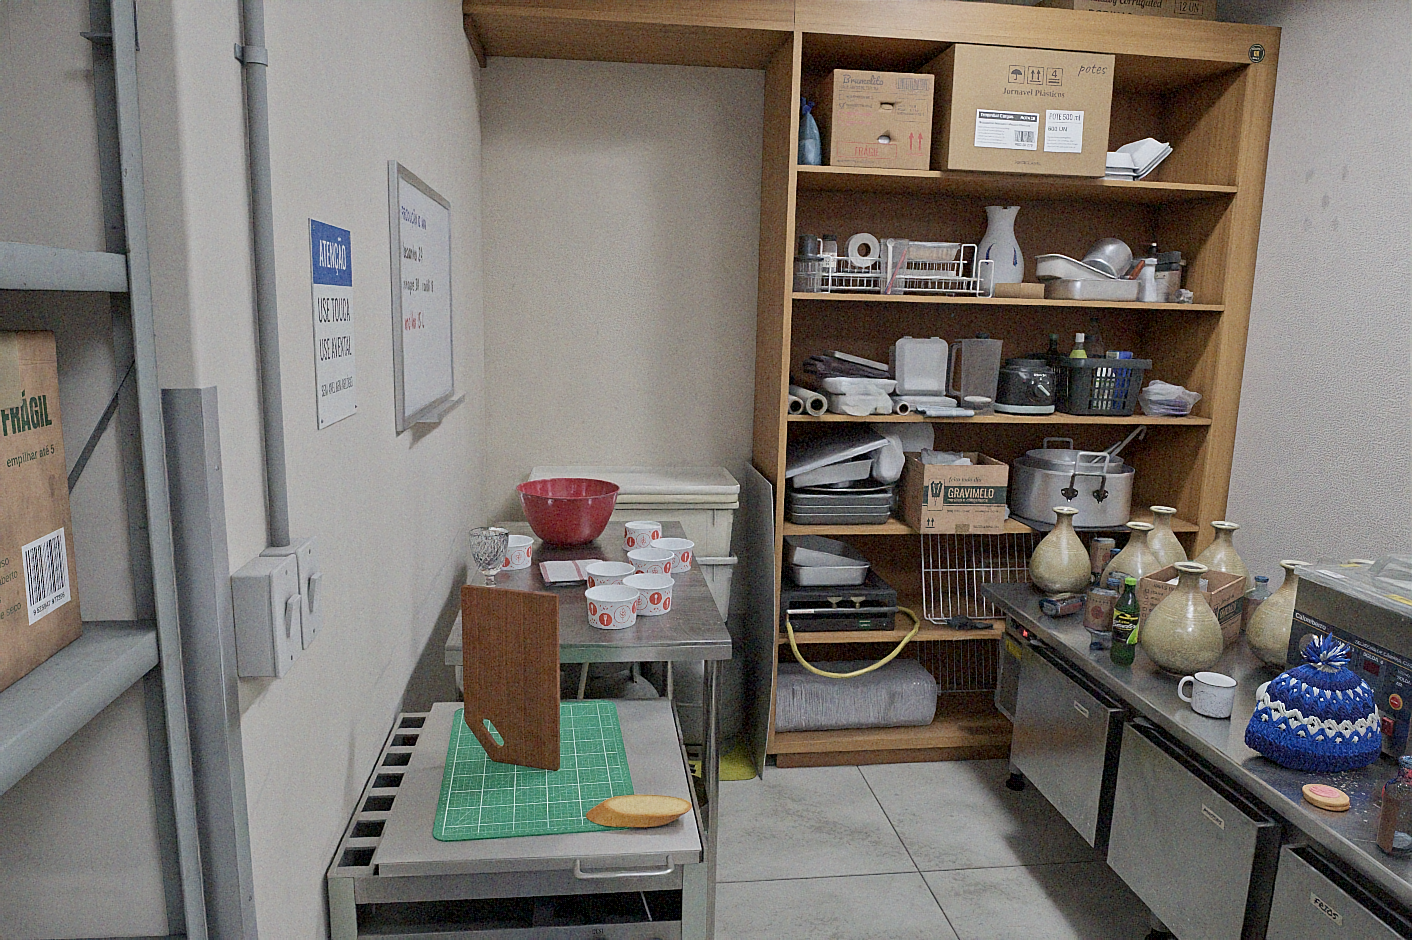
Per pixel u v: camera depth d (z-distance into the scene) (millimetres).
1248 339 3114
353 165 1428
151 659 834
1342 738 1793
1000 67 2817
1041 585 2937
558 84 3166
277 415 1020
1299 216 2881
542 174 3212
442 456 2340
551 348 3321
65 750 906
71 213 821
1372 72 2596
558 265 3273
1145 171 3008
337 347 1331
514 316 3286
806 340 3408
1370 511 2616
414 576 1956
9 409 713
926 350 3180
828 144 2882
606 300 3314
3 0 785
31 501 743
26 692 703
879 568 3600
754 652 3392
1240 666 2373
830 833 2828
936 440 3534
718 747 1875
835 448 3114
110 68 786
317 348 1231
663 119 3226
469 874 1270
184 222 834
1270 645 2302
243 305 970
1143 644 2330
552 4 2680
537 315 3295
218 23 893
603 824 1347
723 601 3198
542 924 1314
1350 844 1563
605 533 2650
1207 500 3207
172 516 877
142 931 949
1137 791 2107
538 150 3196
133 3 795
